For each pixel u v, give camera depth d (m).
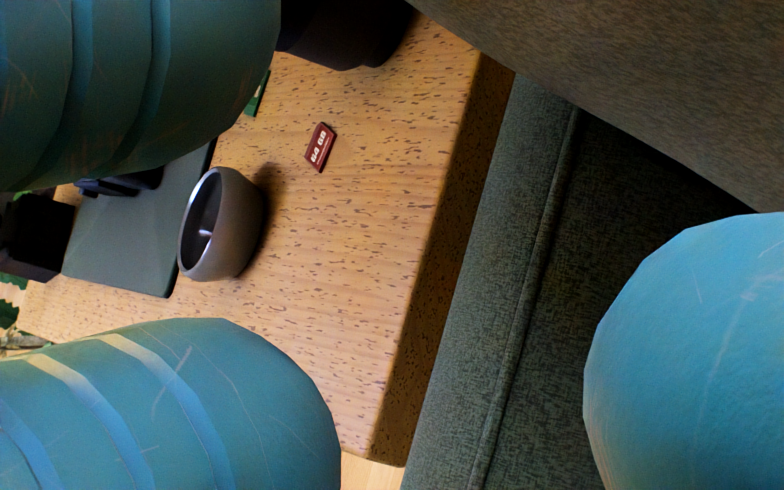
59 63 0.113
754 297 0.121
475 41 0.589
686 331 0.124
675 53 0.498
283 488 0.127
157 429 0.120
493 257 0.707
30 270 1.462
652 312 0.128
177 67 0.121
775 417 0.115
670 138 0.594
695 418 0.122
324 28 0.918
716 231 0.131
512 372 0.690
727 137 0.563
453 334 0.717
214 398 0.125
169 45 0.120
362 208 0.919
